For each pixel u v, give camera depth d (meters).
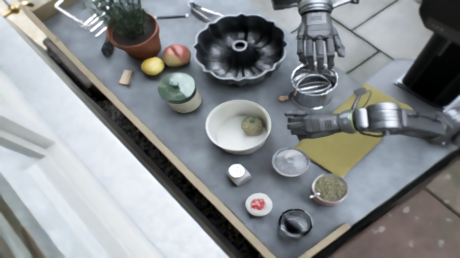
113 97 1.160
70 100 1.171
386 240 1.159
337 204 1.079
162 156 2.098
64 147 1.066
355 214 1.064
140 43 1.225
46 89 1.195
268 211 1.057
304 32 0.792
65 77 1.975
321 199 0.983
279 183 1.118
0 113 0.840
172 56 1.240
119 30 1.171
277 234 1.067
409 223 1.170
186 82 1.132
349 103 1.175
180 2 1.401
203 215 1.884
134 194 1.040
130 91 1.287
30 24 2.540
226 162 1.159
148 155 2.109
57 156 1.020
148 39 1.198
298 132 0.984
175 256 0.970
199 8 1.377
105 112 2.216
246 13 1.352
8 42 1.281
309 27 0.791
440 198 1.188
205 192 1.022
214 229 1.756
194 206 1.886
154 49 1.279
